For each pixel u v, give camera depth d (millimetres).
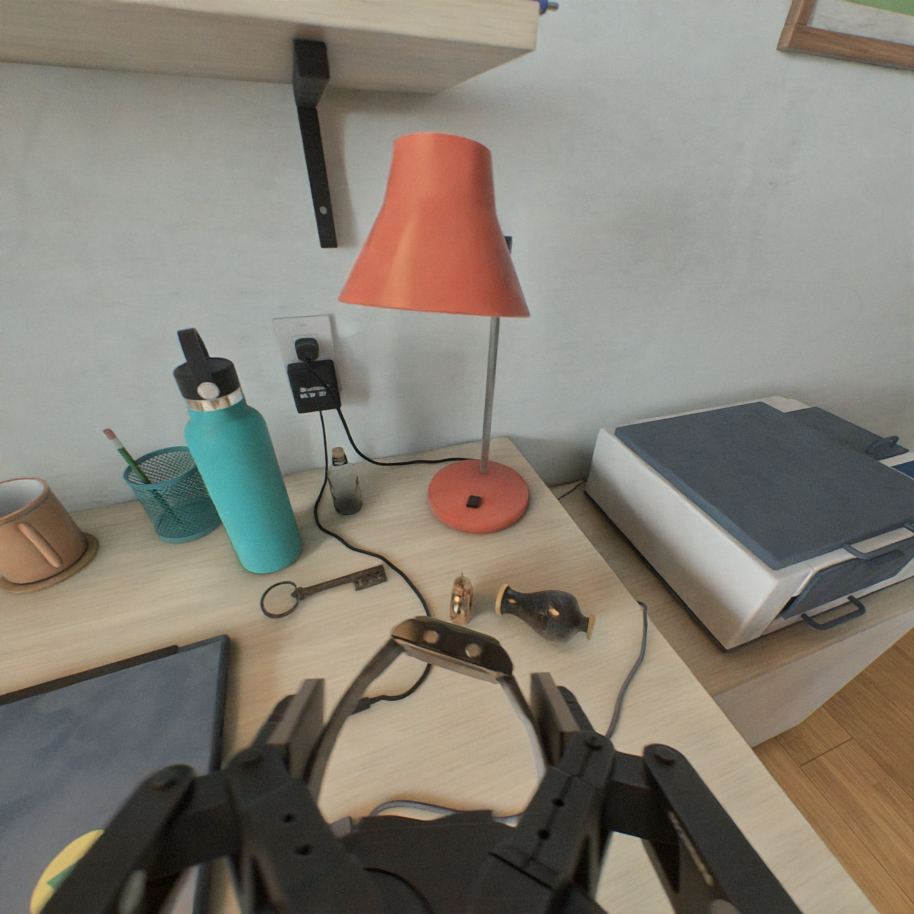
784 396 1009
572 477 917
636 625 450
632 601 475
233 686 388
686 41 514
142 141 408
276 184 461
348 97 440
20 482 473
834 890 287
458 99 472
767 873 82
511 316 232
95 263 448
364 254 232
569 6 458
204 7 213
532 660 416
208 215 457
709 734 365
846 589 573
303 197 476
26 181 398
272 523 456
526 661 415
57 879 265
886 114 665
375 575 489
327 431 654
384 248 220
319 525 556
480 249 222
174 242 460
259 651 416
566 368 740
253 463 409
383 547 533
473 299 217
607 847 109
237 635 430
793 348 918
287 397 602
